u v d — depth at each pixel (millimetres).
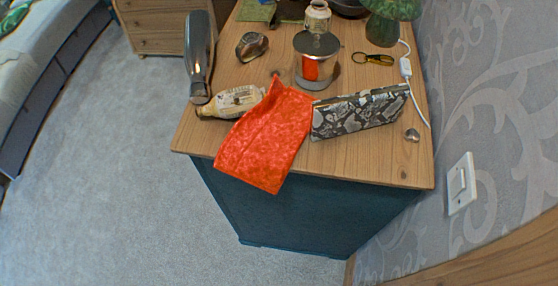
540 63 223
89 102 1875
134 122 1757
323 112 479
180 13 1614
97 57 2137
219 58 680
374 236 971
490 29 344
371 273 891
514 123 287
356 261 1171
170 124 1736
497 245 254
